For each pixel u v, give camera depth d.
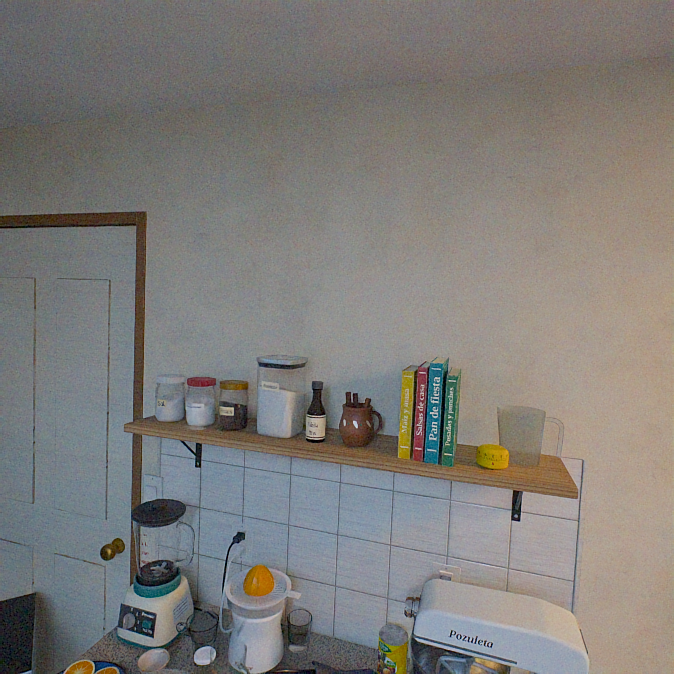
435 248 1.163
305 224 1.268
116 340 1.506
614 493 1.062
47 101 1.363
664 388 1.024
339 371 1.255
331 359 1.260
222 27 0.965
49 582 1.640
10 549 1.683
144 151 1.419
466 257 1.141
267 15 0.919
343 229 1.235
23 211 1.581
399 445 1.024
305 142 1.258
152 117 1.405
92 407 1.539
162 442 1.438
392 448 1.098
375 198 1.205
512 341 1.116
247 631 1.136
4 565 1.696
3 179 1.603
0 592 1.708
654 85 1.006
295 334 1.290
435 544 1.190
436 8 0.876
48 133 1.533
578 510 1.083
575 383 1.078
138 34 1.003
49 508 1.626
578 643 0.877
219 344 1.366
